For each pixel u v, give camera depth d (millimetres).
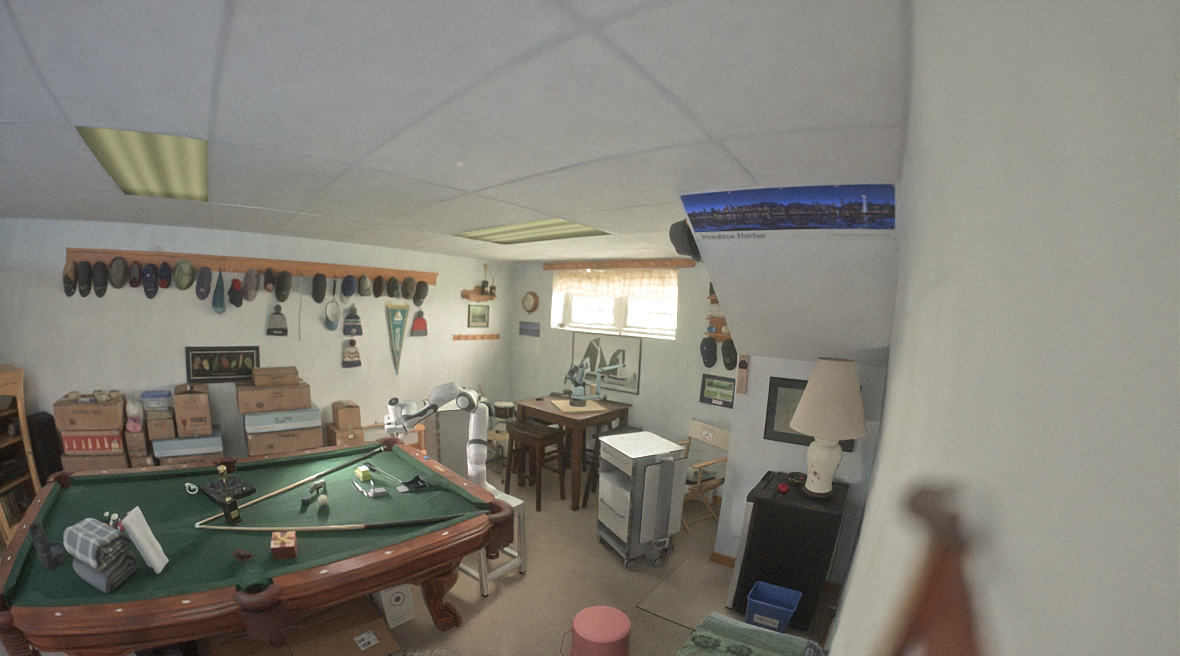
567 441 4042
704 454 3663
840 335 1994
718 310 3465
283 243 2844
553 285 4806
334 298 3312
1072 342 125
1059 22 80
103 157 641
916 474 569
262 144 1003
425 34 626
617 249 3557
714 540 2903
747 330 2322
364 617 1438
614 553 2709
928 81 458
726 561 2527
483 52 715
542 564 2497
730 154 1233
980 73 224
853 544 2017
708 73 777
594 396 3736
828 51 614
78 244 1193
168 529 880
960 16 226
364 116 952
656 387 3977
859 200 1351
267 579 887
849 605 1086
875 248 1481
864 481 2048
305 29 517
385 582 1210
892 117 797
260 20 441
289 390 2633
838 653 855
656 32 647
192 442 1925
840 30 542
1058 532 101
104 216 1284
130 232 1619
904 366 1054
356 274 3470
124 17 220
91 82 296
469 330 4674
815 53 631
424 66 744
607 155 1339
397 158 1324
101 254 1395
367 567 1153
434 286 4246
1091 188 97
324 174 1416
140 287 1749
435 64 742
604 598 2168
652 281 4050
